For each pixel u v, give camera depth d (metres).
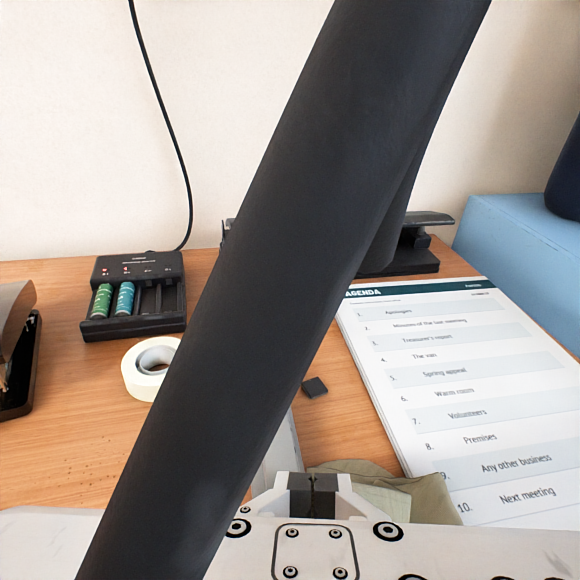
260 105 0.439
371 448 0.280
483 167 0.565
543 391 0.332
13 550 0.097
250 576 0.089
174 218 0.490
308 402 0.310
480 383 0.335
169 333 0.362
